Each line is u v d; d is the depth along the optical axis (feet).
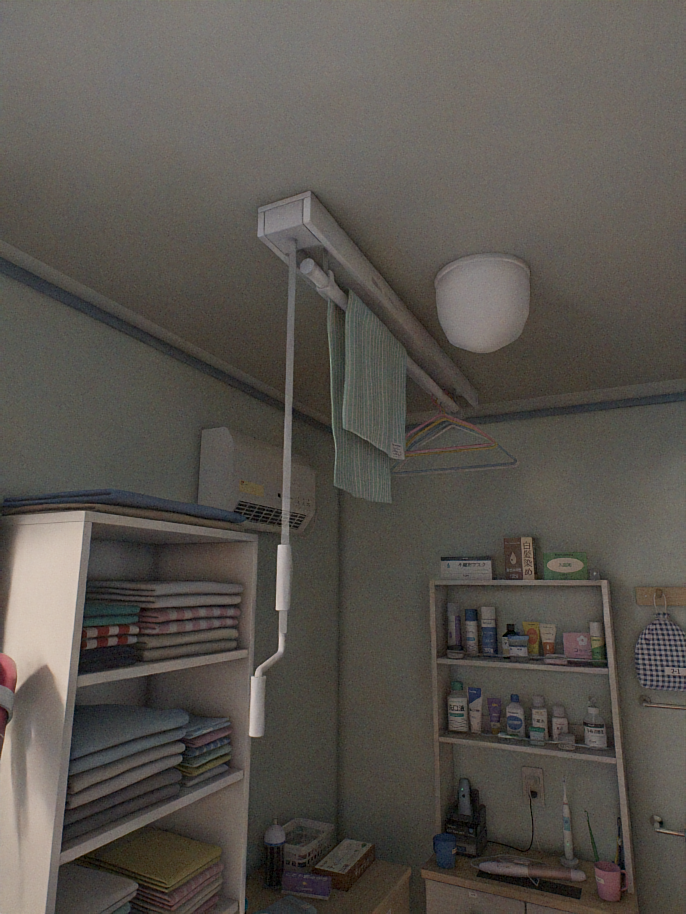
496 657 7.434
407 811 7.793
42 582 3.563
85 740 3.495
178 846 4.426
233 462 6.028
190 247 4.213
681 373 6.624
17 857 3.227
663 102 2.927
